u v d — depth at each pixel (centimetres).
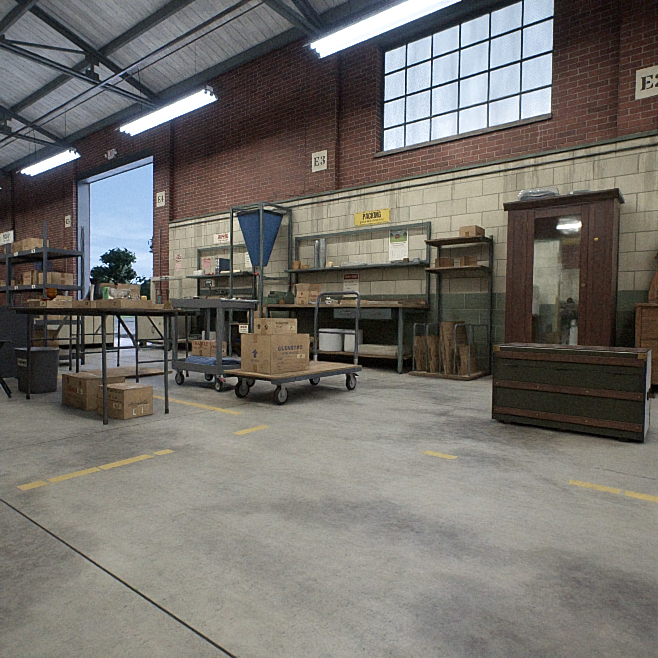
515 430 298.5
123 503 176.3
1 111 1145.3
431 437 278.4
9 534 150.7
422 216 639.8
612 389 277.8
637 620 112.1
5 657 97.3
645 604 118.4
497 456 242.3
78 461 224.8
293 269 749.1
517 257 511.0
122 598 117.9
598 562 138.4
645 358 267.4
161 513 168.0
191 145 960.2
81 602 116.0
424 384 493.5
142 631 105.8
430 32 654.6
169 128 989.3
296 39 785.1
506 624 109.9
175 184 995.5
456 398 411.9
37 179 1416.2
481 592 122.6
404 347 623.1
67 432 278.2
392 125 695.1
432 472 216.1
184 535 151.6
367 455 240.9
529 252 502.8
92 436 270.1
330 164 733.9
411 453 245.4
